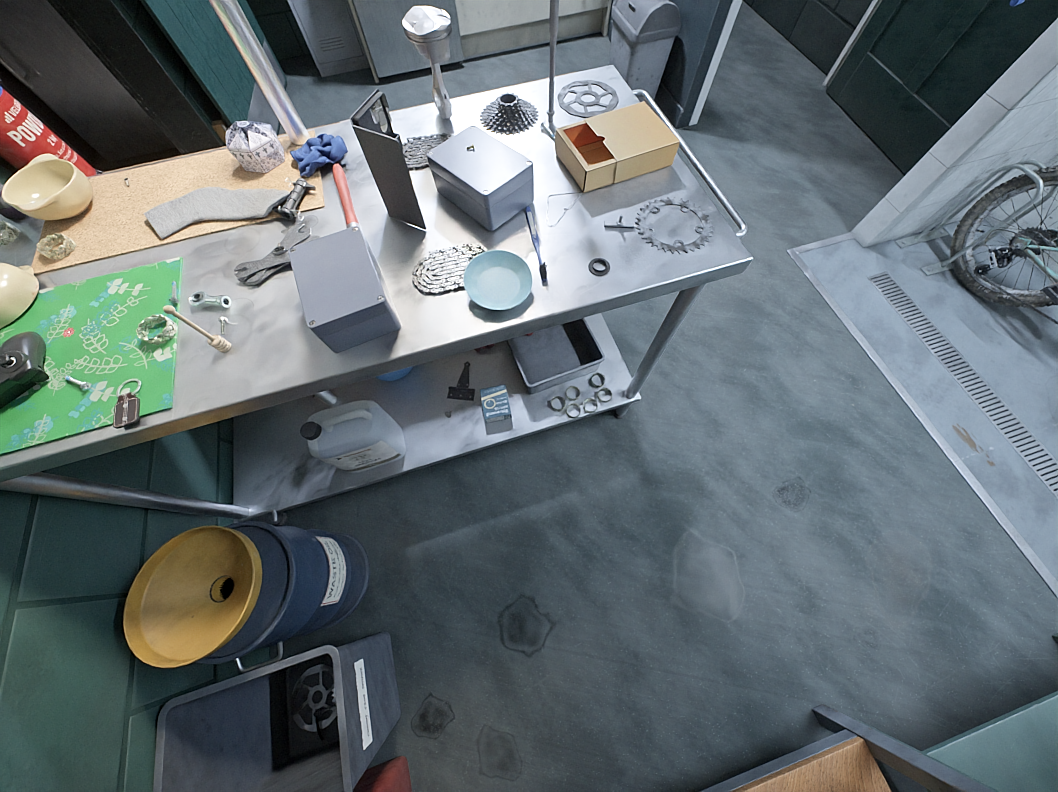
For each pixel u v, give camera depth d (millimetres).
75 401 592
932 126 1802
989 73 1591
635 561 1265
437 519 1334
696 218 721
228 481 1223
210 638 771
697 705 1108
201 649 756
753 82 2313
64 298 675
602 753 1070
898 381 1496
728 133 2128
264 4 2295
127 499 824
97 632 757
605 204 742
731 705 1106
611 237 707
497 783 1050
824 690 1115
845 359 1547
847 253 1763
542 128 840
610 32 2495
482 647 1179
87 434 574
